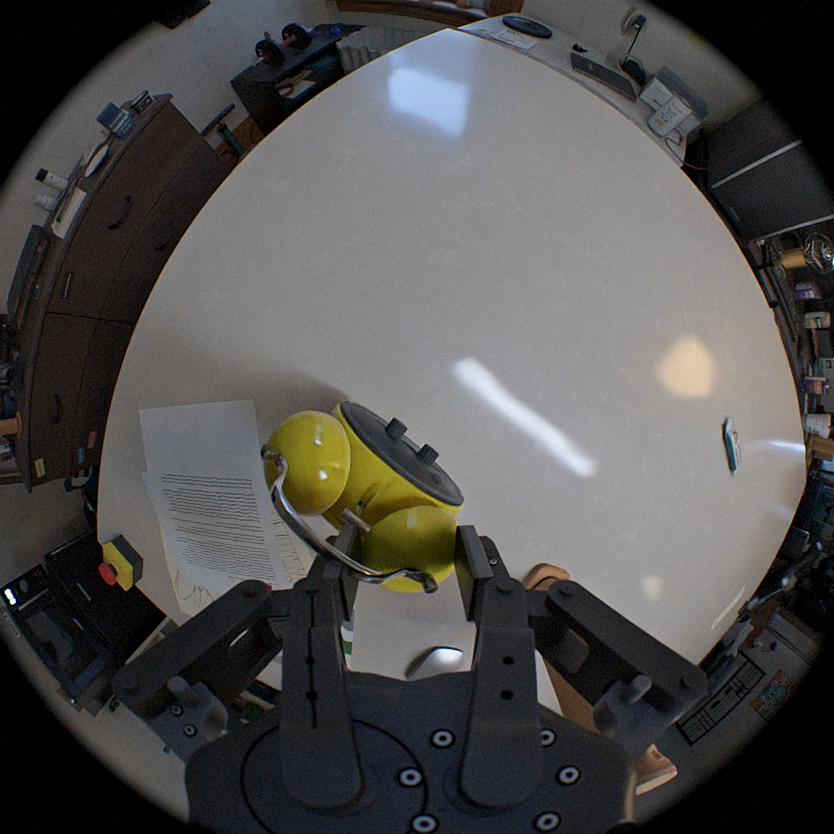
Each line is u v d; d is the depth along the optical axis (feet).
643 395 0.969
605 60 0.923
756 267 0.992
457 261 0.903
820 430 0.947
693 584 1.135
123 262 1.678
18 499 1.291
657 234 0.885
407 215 0.879
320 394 0.944
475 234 0.892
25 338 0.883
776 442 1.049
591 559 1.048
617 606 1.101
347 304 0.912
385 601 1.042
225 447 0.953
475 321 0.928
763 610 3.480
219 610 0.176
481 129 0.826
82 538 1.819
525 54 1.006
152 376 0.915
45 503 2.020
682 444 1.002
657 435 0.991
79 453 2.003
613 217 0.880
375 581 0.288
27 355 0.908
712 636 1.317
